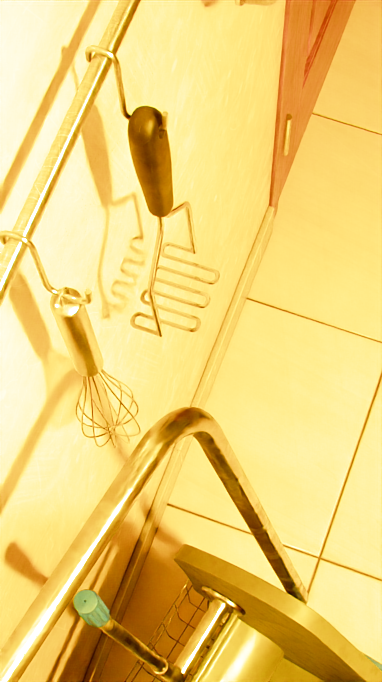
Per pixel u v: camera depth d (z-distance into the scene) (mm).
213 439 792
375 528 1736
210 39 1011
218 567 1015
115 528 714
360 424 1789
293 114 1722
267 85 1404
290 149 1832
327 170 1934
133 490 717
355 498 1751
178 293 1287
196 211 1225
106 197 850
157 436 727
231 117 1239
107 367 1054
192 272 1331
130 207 933
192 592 1709
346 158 1941
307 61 1732
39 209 590
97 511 713
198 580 1104
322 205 1913
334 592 1706
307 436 1784
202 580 1086
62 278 809
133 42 783
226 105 1188
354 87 1986
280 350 1832
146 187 724
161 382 1380
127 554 1593
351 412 1796
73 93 696
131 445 1323
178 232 1167
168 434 730
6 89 589
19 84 605
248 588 989
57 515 1059
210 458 824
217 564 1017
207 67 1038
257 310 1855
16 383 785
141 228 997
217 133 1192
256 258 1802
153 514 1655
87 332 680
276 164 1697
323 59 1860
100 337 985
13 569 961
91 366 728
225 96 1167
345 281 1868
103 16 702
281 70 1459
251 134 1411
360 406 1799
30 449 882
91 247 857
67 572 699
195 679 1124
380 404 1799
